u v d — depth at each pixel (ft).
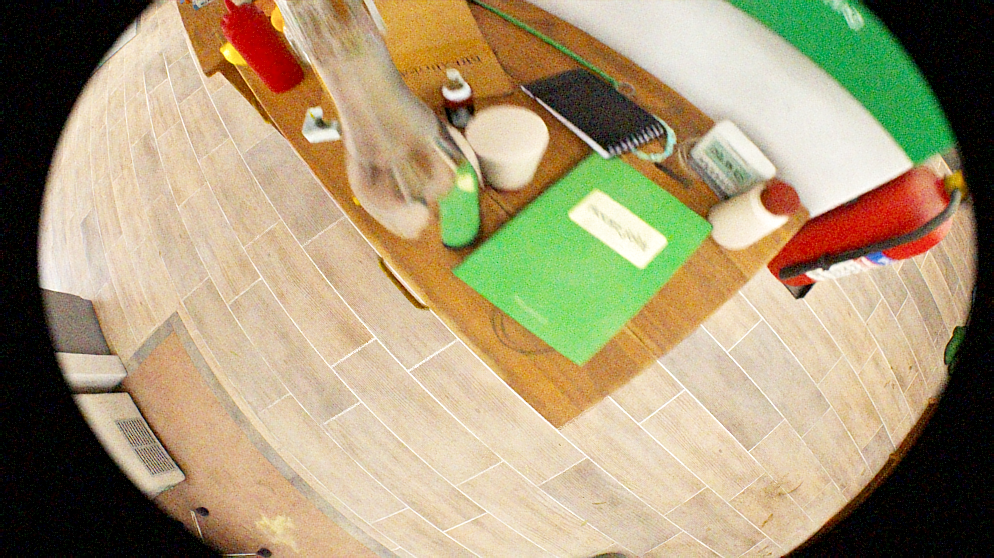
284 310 4.128
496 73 1.495
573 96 1.419
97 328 3.880
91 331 3.688
